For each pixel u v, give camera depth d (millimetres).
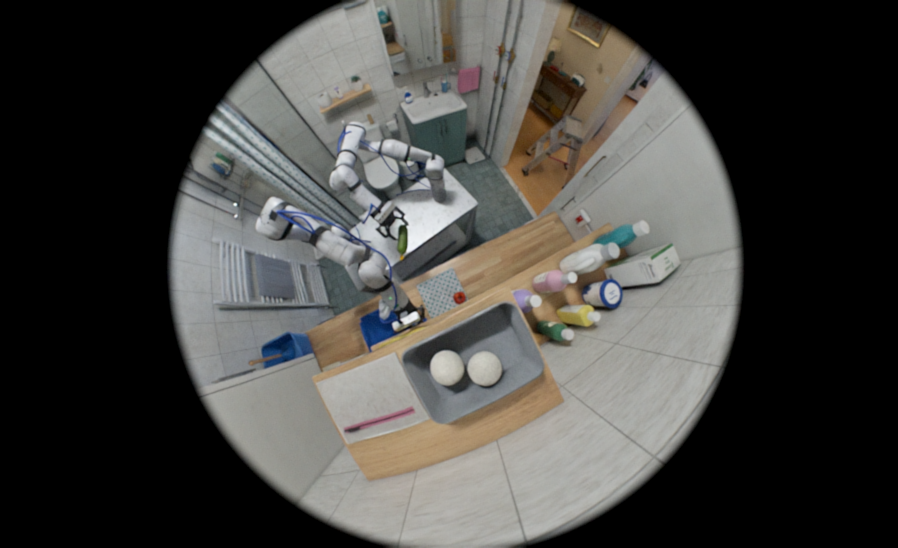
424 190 1137
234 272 787
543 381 313
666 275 429
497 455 250
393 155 733
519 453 234
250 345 779
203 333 522
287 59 647
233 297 784
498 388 272
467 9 794
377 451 280
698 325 217
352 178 539
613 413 208
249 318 850
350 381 310
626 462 125
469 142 2319
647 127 570
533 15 625
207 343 524
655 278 440
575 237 1035
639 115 596
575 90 1611
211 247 707
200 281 589
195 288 549
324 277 1925
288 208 351
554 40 1388
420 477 251
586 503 107
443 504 179
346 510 183
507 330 332
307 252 1800
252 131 547
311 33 586
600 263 504
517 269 1020
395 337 626
